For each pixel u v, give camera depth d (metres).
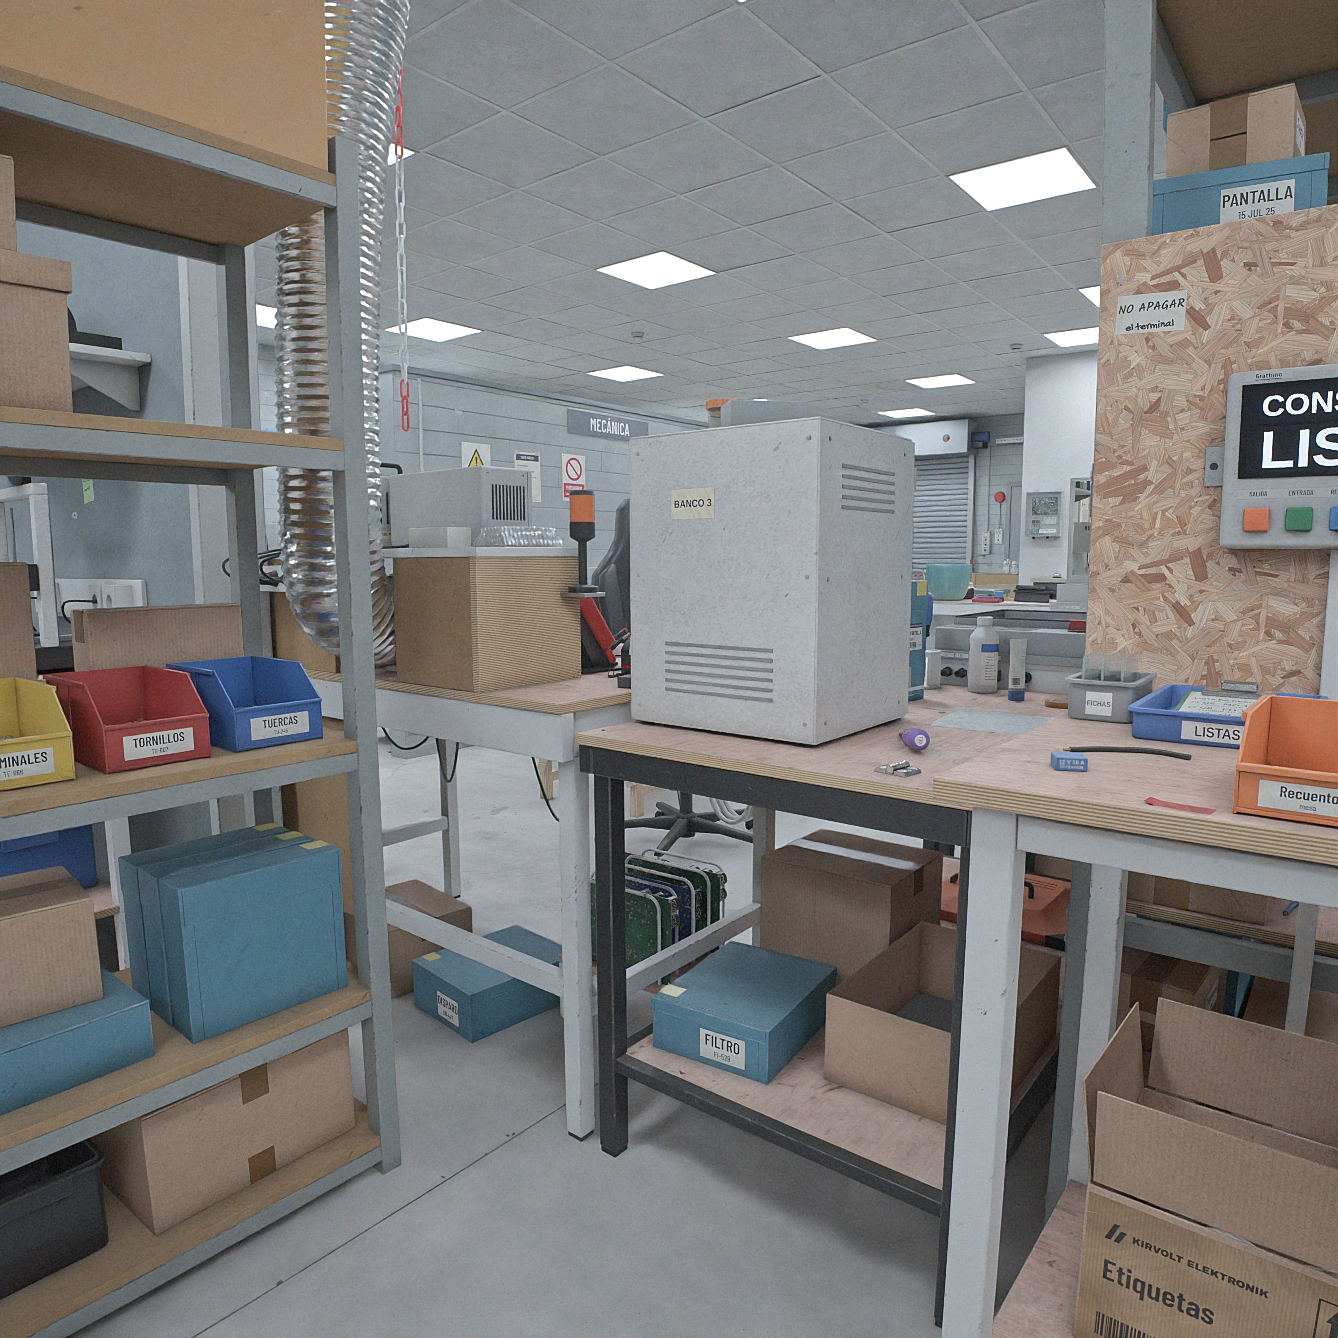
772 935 1.928
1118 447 1.210
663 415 6.496
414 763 4.924
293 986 1.487
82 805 1.177
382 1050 1.580
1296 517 1.047
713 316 7.112
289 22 1.306
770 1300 1.319
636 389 10.199
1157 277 1.157
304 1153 1.529
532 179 4.485
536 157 4.232
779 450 1.399
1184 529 1.170
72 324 2.239
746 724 1.490
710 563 1.503
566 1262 1.397
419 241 5.349
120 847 2.071
